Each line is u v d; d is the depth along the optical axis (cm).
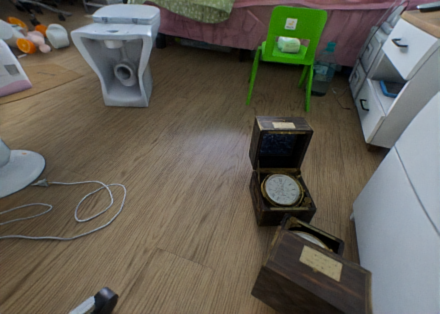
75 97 139.9
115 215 79.5
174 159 103.1
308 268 43.1
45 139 108.6
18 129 113.2
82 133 113.6
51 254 68.9
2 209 79.9
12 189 84.1
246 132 122.2
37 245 70.8
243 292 64.0
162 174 95.7
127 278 65.0
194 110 136.4
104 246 71.6
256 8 165.3
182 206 84.3
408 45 97.2
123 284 63.8
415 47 91.7
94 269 66.3
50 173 92.8
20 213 78.8
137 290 62.9
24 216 78.0
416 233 47.5
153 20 131.8
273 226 80.2
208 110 137.3
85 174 93.5
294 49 134.4
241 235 77.0
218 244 74.1
